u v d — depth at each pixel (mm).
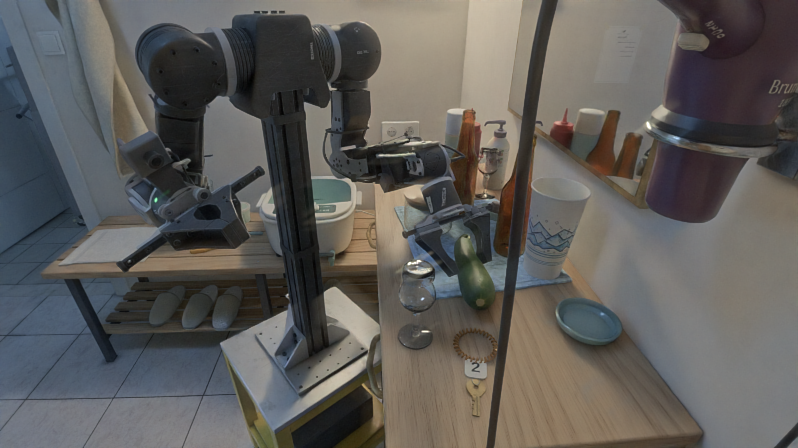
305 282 852
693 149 283
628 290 545
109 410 1322
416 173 660
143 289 1714
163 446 1217
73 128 1469
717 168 291
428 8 1353
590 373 485
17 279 1956
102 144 1409
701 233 418
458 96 1512
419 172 643
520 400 451
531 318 572
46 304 1794
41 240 2293
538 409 441
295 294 872
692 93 277
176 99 545
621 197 556
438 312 583
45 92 1386
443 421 428
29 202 2344
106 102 1285
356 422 1111
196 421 1297
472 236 769
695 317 428
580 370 489
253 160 1584
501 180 961
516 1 923
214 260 1346
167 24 548
